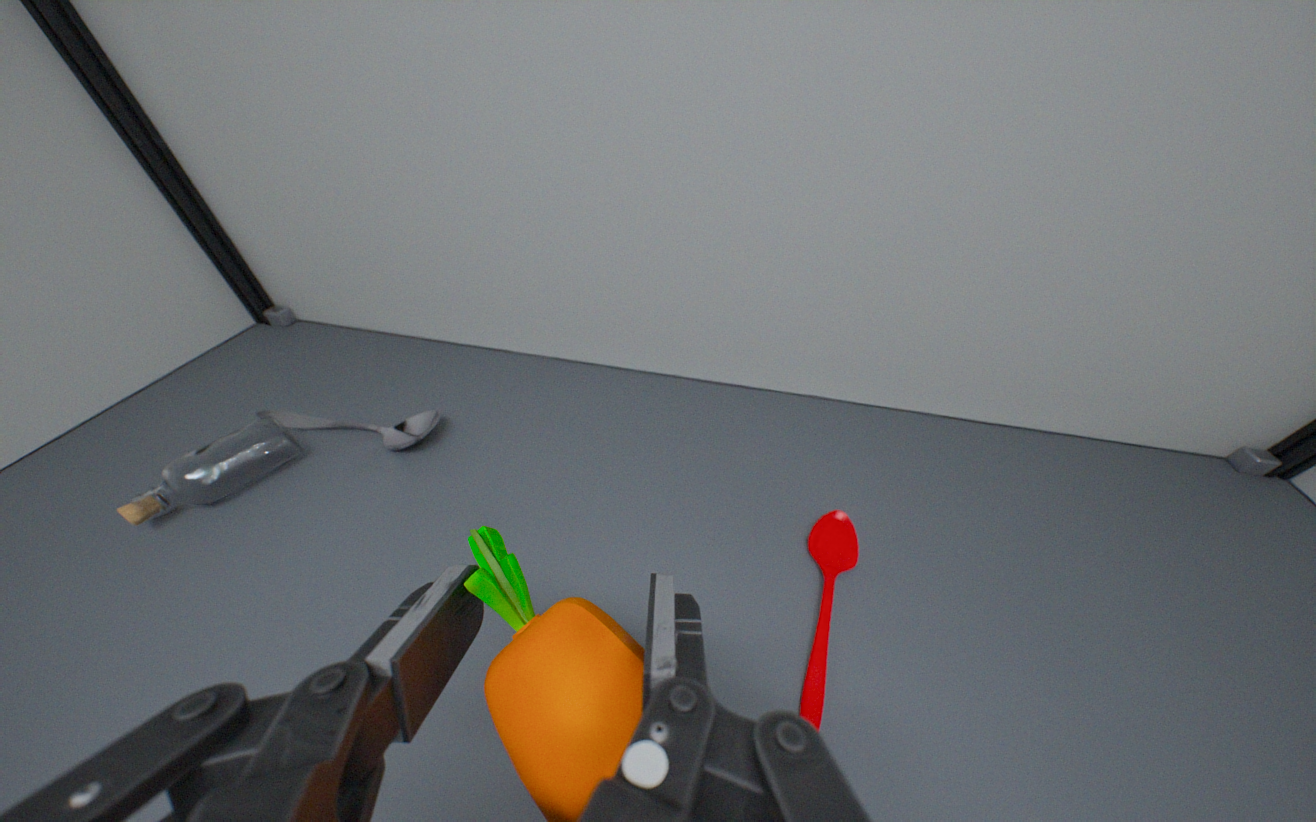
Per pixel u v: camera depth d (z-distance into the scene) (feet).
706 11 0.832
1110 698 0.802
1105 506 1.135
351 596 0.887
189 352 1.430
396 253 1.355
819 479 1.166
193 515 1.011
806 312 1.224
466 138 1.078
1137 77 0.782
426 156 1.128
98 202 1.174
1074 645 0.870
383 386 1.381
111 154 1.184
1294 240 0.900
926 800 0.685
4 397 1.071
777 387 1.429
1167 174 0.866
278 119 1.136
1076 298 1.060
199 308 1.438
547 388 1.406
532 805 0.663
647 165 1.040
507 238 1.245
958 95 0.845
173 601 0.866
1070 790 0.701
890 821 0.665
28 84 1.031
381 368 1.449
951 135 0.890
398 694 0.283
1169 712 0.789
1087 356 1.155
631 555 0.979
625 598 0.906
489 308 1.434
